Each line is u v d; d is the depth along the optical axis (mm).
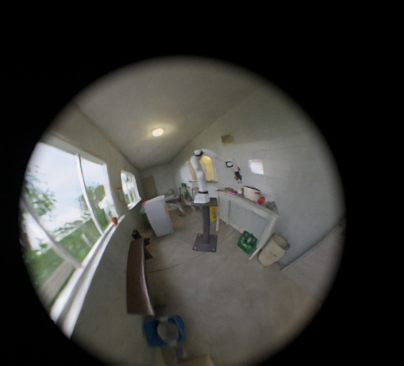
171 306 361
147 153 1512
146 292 319
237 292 313
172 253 1274
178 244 1453
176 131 676
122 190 1131
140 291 312
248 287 277
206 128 506
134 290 301
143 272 538
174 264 1056
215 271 779
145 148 1115
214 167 1271
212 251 1114
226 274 657
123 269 490
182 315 229
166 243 1531
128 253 788
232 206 1344
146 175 3531
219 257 974
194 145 1281
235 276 552
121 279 339
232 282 492
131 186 1969
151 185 3977
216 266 850
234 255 880
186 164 2327
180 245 1421
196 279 748
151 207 1388
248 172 582
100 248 274
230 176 1029
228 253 969
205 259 1028
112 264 354
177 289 632
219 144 680
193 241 1446
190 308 321
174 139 1065
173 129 582
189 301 428
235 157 625
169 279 801
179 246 1402
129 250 846
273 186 252
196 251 1219
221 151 790
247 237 968
